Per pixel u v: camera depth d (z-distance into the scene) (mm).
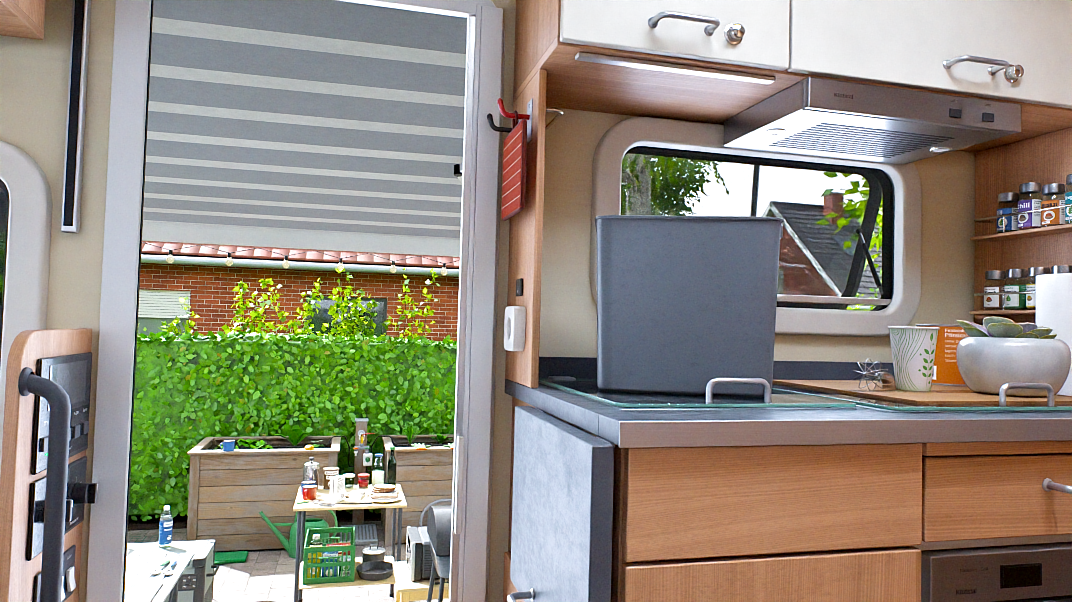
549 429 983
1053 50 1348
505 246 1413
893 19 1260
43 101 1220
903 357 1228
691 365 1073
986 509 950
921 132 1355
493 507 1392
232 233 3628
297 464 5723
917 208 1627
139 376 6230
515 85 1405
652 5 1145
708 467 851
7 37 1209
